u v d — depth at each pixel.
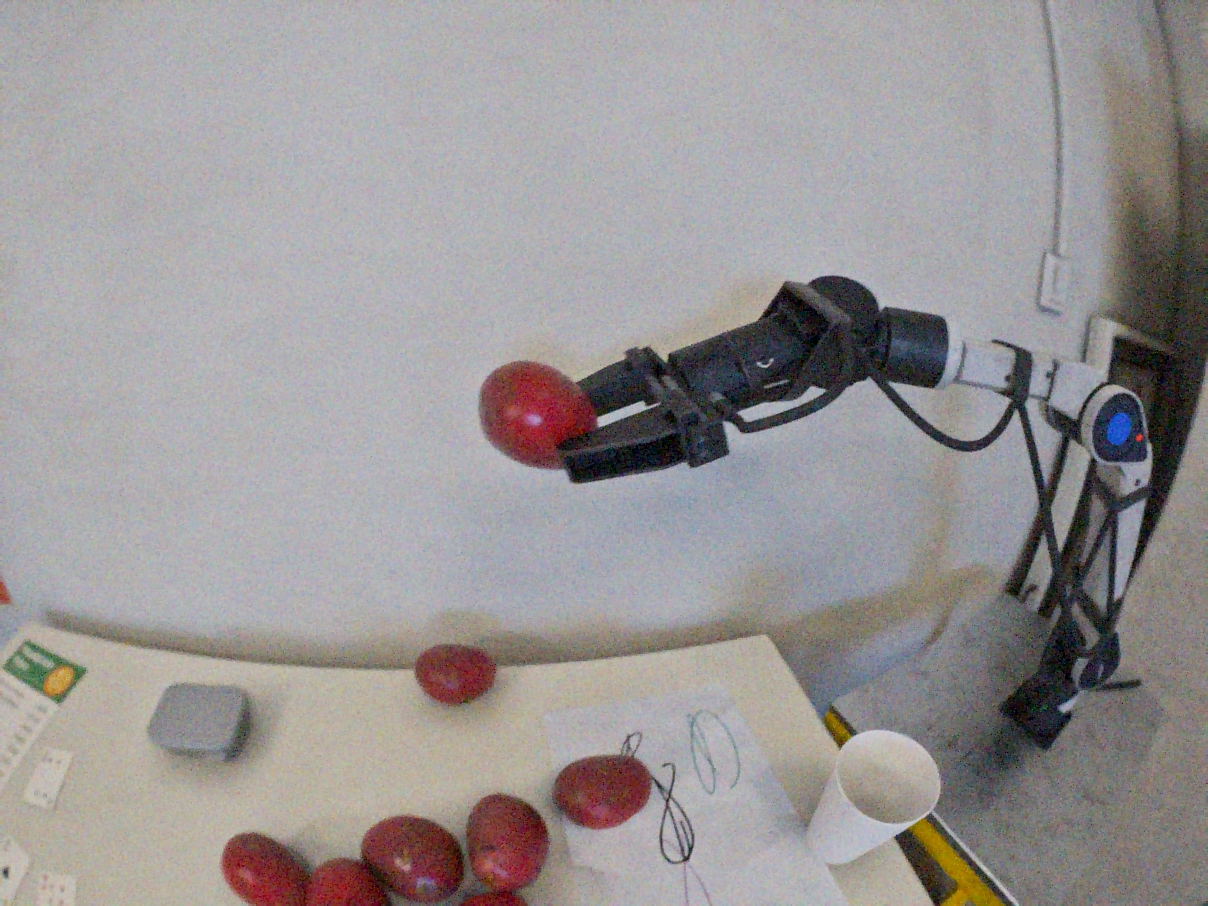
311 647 0.516
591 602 0.556
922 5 0.336
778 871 0.284
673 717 0.456
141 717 0.329
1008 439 0.606
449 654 0.447
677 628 0.600
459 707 0.455
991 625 0.534
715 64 0.354
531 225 0.389
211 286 0.345
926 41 0.357
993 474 0.626
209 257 0.335
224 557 0.448
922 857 0.706
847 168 0.411
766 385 0.306
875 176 0.418
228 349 0.371
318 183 0.337
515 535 0.503
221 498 0.423
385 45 0.299
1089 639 0.294
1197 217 0.477
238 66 0.269
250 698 0.409
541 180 0.376
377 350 0.405
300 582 0.478
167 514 0.414
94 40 0.186
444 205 0.369
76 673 0.335
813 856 0.292
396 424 0.434
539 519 0.500
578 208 0.391
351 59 0.297
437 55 0.313
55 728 0.250
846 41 0.354
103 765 0.249
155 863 0.188
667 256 0.421
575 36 0.327
